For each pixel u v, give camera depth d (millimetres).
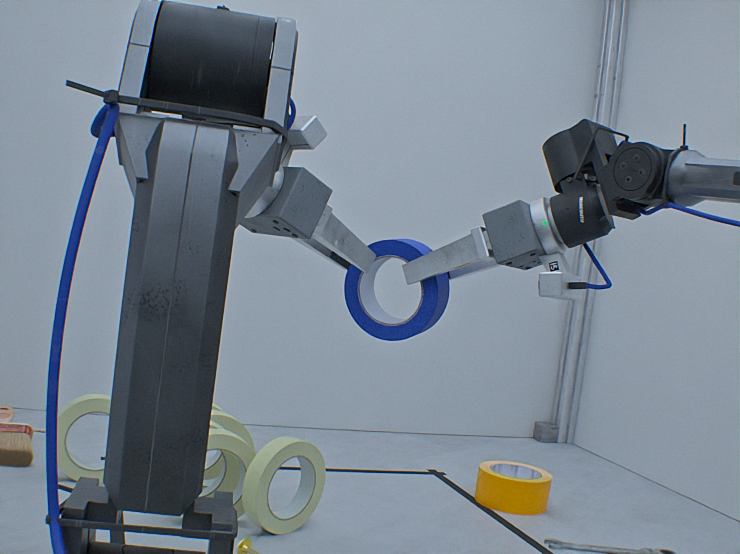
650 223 1514
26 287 1304
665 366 1423
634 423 1482
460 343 1595
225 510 386
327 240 805
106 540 831
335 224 811
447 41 1549
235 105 402
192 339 361
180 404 363
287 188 753
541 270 1652
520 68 1609
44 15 1288
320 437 1434
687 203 737
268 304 1453
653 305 1477
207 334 365
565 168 824
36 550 773
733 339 1275
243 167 366
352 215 1501
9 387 1302
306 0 1446
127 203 1356
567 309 1675
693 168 717
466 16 1561
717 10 1392
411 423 1567
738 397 1247
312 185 764
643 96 1577
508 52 1598
